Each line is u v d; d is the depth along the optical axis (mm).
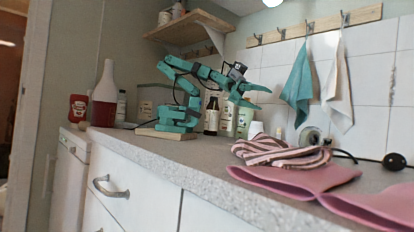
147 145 454
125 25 1387
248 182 250
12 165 1125
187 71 665
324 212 185
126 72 1407
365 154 669
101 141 583
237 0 961
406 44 621
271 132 915
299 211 183
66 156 955
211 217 284
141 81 1470
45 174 1087
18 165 1098
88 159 743
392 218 156
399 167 461
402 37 629
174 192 351
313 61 813
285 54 900
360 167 480
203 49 1292
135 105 1454
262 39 984
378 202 183
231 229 258
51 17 1154
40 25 1118
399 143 613
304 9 866
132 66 1428
